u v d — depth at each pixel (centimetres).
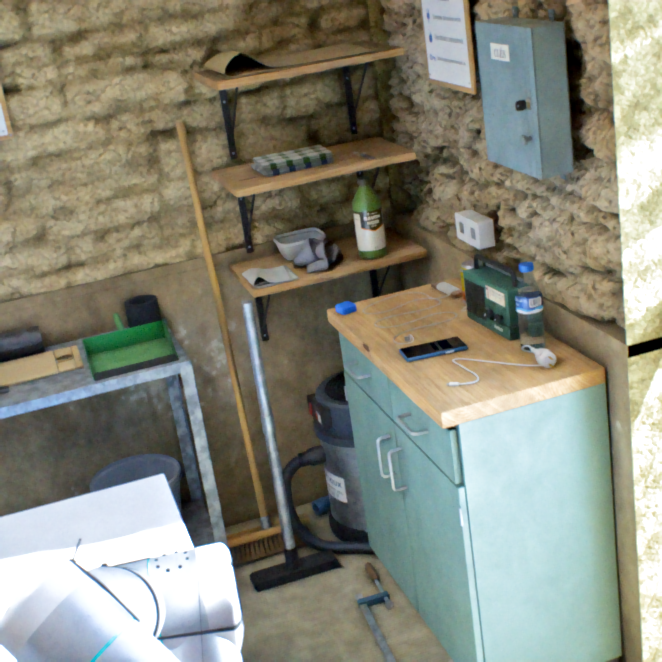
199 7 331.2
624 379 248.2
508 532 259.1
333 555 352.7
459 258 323.9
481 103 293.0
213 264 345.8
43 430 354.3
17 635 103.3
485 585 261.5
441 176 332.8
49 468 358.5
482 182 298.8
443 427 245.1
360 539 358.3
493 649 267.8
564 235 260.2
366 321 302.9
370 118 359.4
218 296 347.3
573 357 261.5
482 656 267.7
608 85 233.7
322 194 361.9
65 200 337.1
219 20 334.3
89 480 364.0
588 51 234.6
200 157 346.2
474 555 258.0
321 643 316.7
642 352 245.1
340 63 316.3
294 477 387.2
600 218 246.5
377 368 289.5
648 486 256.5
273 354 371.3
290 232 359.3
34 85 324.5
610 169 240.0
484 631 265.4
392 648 310.2
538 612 268.8
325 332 374.9
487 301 281.5
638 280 239.2
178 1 328.7
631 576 267.4
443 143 326.4
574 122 248.5
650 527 260.3
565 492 260.9
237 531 381.1
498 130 260.3
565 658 275.7
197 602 141.6
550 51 237.1
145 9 328.7
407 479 287.4
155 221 348.5
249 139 350.3
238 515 384.7
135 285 349.9
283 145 353.4
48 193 336.0
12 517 254.1
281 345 371.2
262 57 342.4
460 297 310.0
